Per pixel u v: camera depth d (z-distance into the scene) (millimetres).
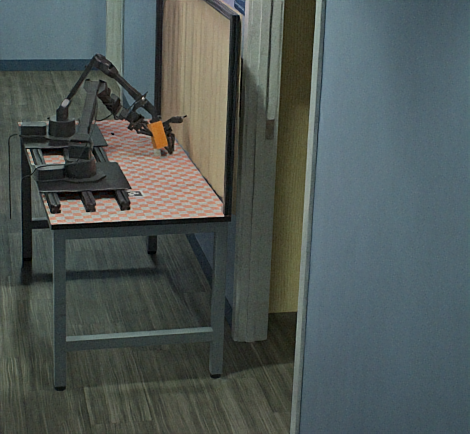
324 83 4101
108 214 4966
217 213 5031
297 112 5619
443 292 3107
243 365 5374
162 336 5118
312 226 4300
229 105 4852
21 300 5943
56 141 5765
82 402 4997
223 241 5047
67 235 4871
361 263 3764
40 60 10567
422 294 3255
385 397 3578
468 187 2930
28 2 10391
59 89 9991
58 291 4938
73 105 9521
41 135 5817
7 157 8157
